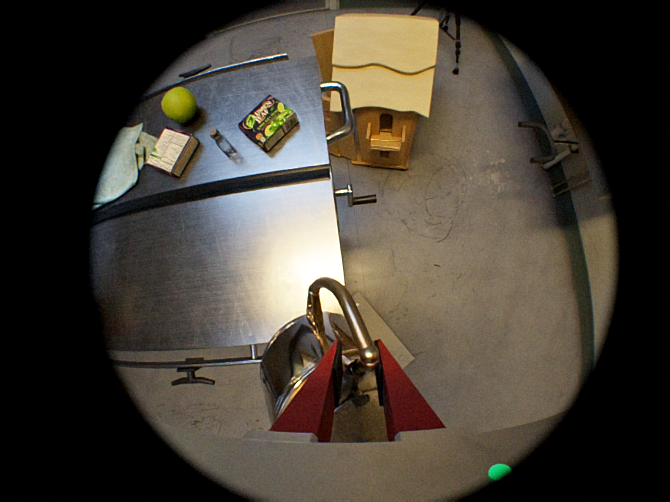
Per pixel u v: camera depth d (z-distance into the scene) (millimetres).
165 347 373
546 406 1128
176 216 404
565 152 1113
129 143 403
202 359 403
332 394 103
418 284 1222
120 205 417
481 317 1199
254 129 395
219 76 446
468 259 1240
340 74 817
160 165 388
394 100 822
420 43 724
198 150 422
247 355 1172
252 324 379
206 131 427
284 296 386
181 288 387
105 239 399
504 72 1416
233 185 463
